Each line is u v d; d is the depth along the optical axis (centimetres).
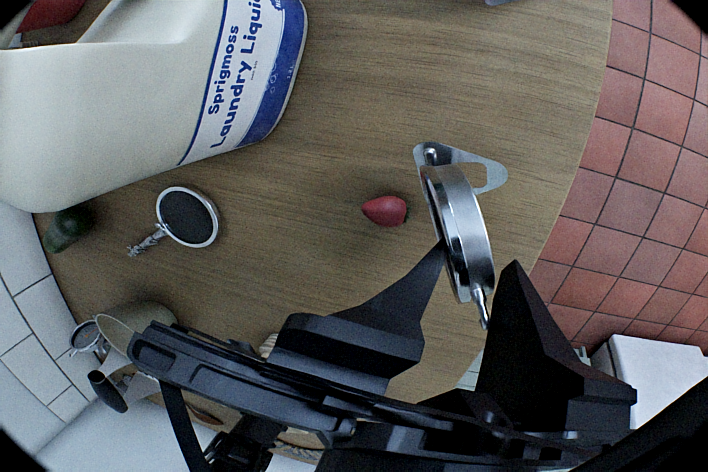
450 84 19.7
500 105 19.4
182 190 28.9
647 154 86.7
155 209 32.1
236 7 13.0
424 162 18.4
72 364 54.7
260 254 30.6
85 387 58.1
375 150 23.3
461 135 21.1
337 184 25.3
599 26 14.6
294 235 28.5
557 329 10.9
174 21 11.1
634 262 104.4
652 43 67.7
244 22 14.1
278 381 8.5
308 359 8.4
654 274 103.3
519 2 15.5
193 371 8.0
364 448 5.8
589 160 94.9
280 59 18.7
